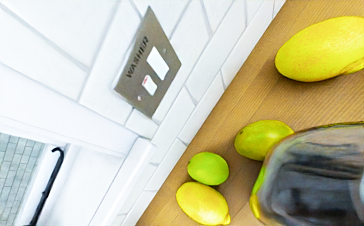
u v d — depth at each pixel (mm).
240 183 258
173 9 150
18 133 294
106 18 121
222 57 240
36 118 133
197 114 289
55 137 153
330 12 221
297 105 227
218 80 269
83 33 117
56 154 365
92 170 302
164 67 167
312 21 234
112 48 135
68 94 134
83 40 119
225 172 244
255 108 264
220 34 210
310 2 240
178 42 176
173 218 332
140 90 166
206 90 266
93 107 154
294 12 252
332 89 205
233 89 297
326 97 207
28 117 129
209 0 169
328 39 175
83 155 347
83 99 144
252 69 280
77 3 106
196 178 266
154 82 172
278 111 241
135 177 221
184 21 166
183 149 333
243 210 247
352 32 164
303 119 219
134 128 207
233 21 211
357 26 163
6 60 100
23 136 302
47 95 129
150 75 163
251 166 251
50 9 100
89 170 311
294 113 227
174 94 219
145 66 154
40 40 105
